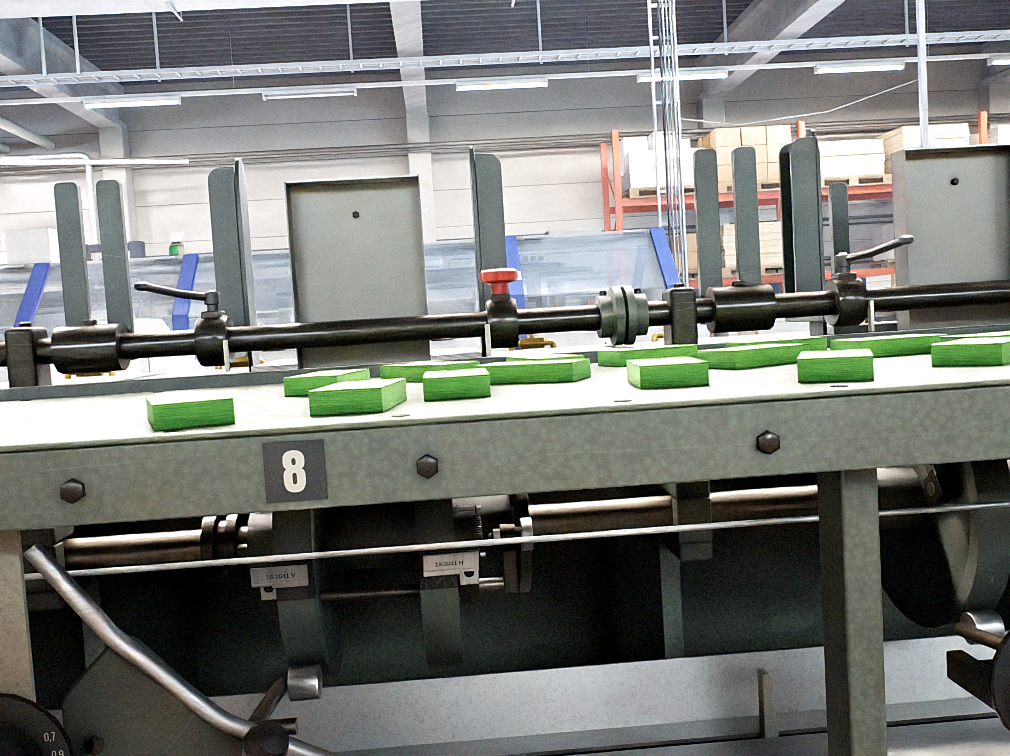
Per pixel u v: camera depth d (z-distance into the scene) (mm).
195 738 608
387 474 515
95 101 12810
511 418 519
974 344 626
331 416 552
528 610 1501
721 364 748
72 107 13690
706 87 15815
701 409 523
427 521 887
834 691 618
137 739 606
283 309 6833
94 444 505
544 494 1202
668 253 6708
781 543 1519
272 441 510
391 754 1003
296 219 1030
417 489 516
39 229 6682
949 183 1070
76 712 602
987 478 917
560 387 666
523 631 1503
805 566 1524
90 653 1088
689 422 523
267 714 805
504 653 1503
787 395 526
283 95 12974
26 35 12024
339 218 1033
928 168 1068
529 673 1050
